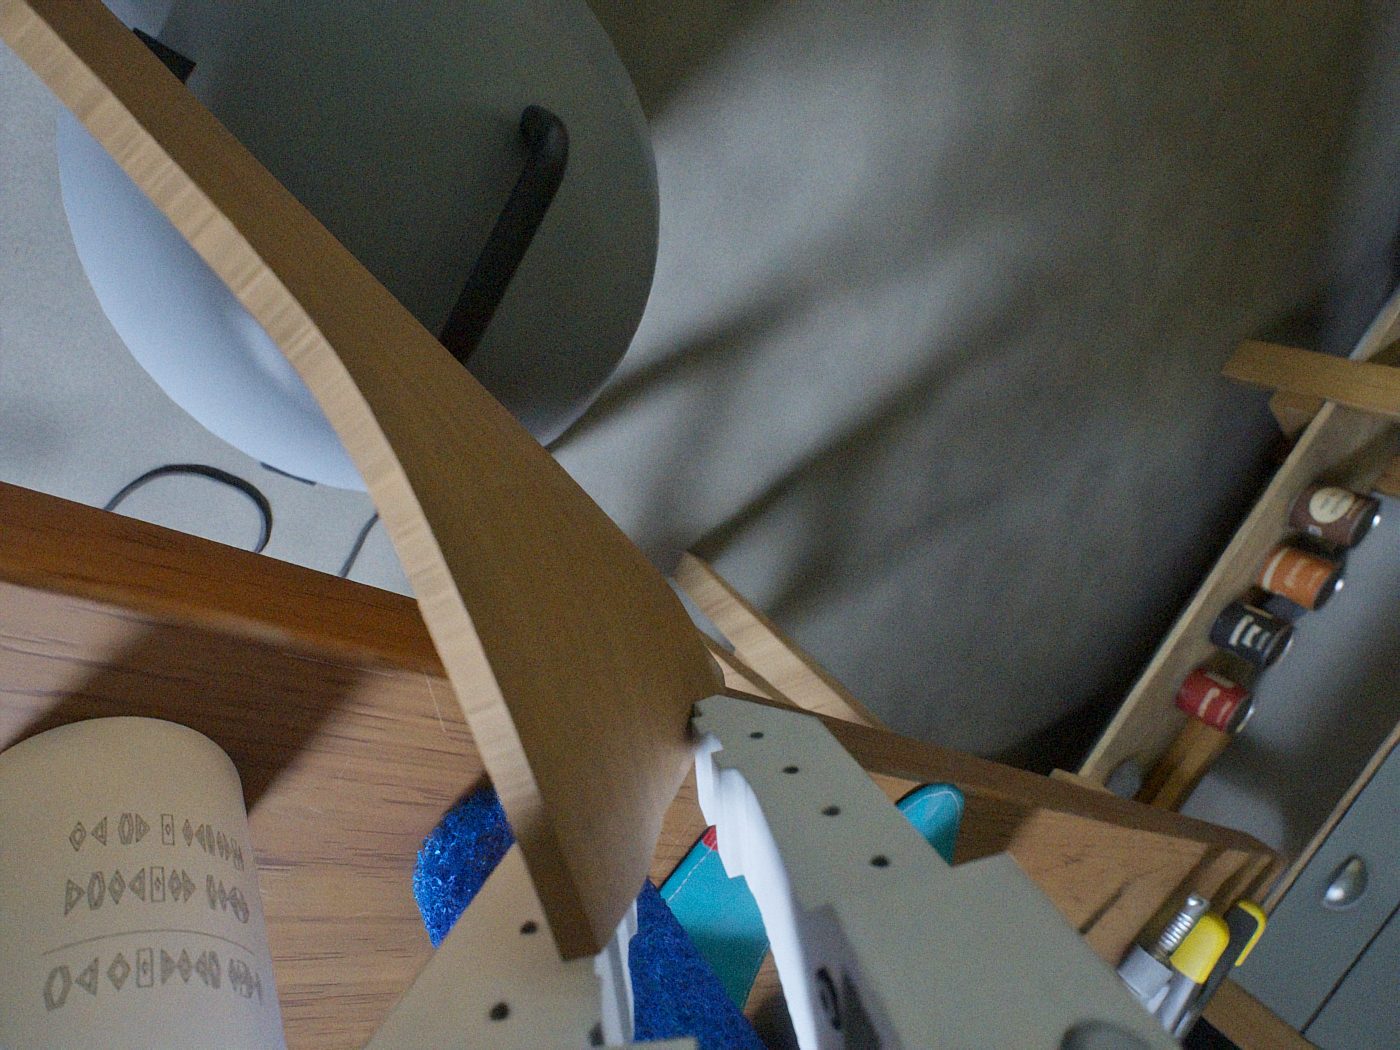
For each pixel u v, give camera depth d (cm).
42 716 12.2
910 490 136.7
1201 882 54.2
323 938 16.8
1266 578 172.7
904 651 156.1
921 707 168.1
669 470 108.7
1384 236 189.1
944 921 6.5
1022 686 188.1
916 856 8.4
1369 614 189.0
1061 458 156.8
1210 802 200.3
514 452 10.4
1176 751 190.6
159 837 10.9
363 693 14.9
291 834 15.4
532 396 46.0
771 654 90.1
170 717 13.2
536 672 7.8
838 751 10.5
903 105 103.6
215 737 13.8
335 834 15.9
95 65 7.8
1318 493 165.3
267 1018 9.8
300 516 85.9
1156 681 170.4
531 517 9.3
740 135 93.7
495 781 7.2
